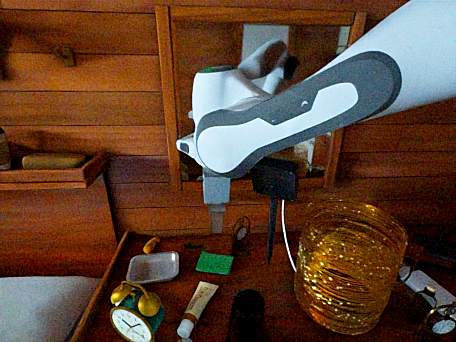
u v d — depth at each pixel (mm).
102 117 678
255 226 865
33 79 628
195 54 625
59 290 707
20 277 761
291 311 590
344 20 613
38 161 609
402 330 551
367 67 228
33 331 595
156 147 724
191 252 772
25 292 681
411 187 852
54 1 569
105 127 689
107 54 620
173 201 798
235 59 637
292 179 548
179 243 811
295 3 609
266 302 612
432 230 895
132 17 593
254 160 323
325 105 253
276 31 620
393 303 614
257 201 824
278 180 572
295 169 539
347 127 747
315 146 751
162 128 703
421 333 499
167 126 681
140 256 721
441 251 712
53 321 631
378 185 838
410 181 842
